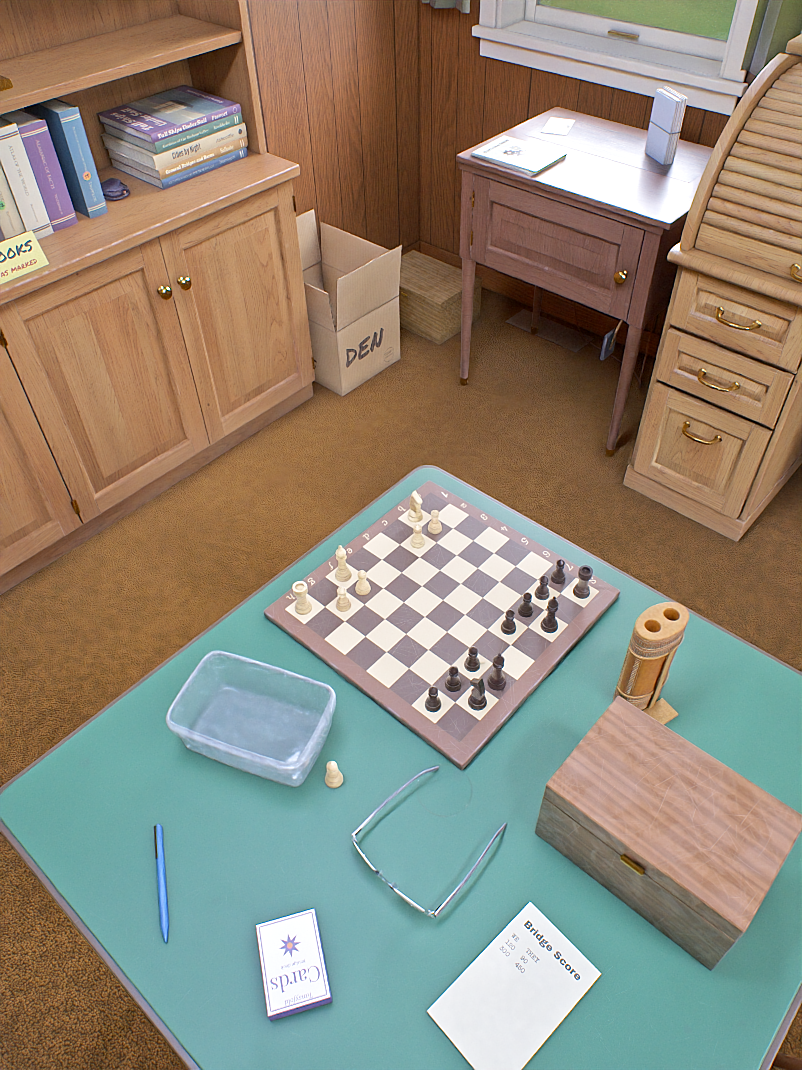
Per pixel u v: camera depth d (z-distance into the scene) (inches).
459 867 36.98
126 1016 57.61
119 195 79.88
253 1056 31.93
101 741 41.75
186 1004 33.25
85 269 73.64
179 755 41.13
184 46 75.86
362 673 43.76
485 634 45.46
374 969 34.06
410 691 42.92
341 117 107.45
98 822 38.72
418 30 110.47
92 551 89.37
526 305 124.01
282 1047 32.13
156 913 35.77
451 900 35.96
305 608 46.40
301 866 37.11
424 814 38.76
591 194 80.38
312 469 98.36
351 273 97.09
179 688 43.93
